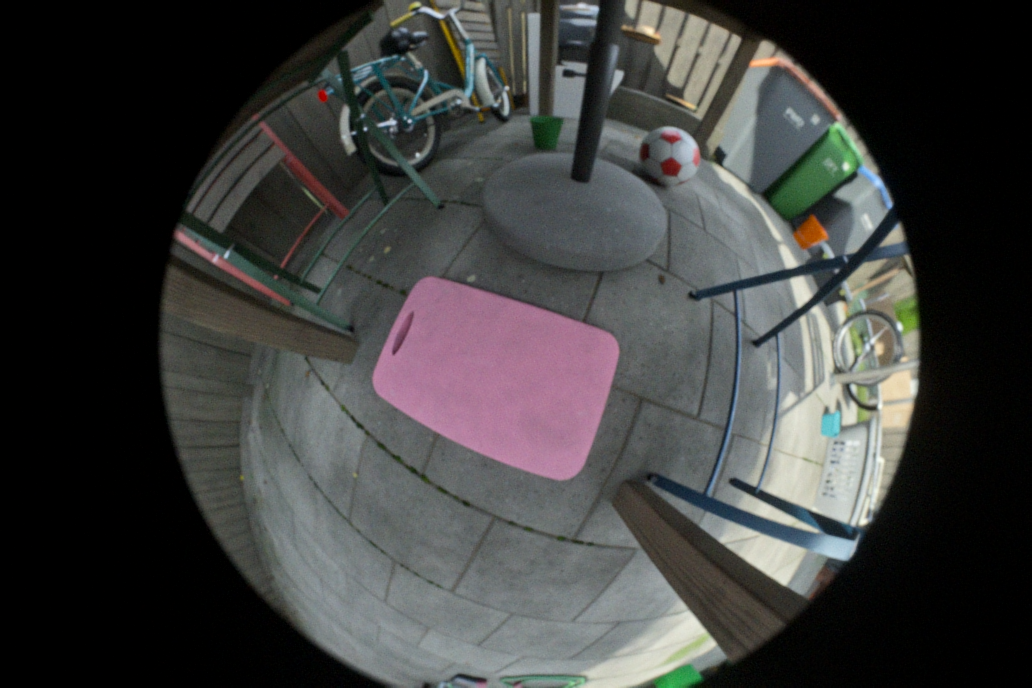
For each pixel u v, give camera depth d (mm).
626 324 318
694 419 277
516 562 198
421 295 297
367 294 331
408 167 277
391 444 253
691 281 352
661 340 312
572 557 203
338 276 349
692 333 317
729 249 406
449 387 258
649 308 328
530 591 173
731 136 464
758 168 469
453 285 302
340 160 302
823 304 413
